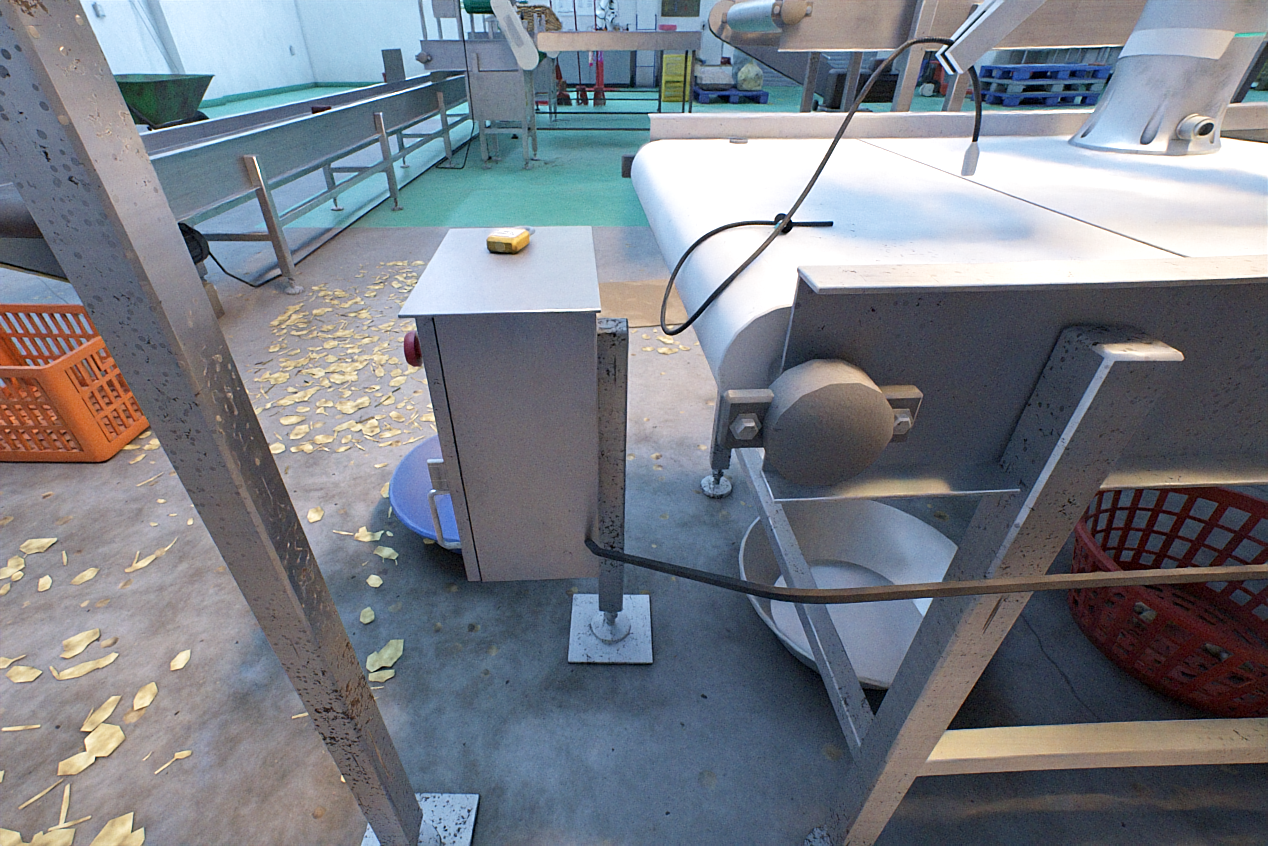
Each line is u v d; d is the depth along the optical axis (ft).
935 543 3.411
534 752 2.725
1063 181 2.028
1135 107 2.431
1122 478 1.223
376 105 10.308
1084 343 1.036
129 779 2.633
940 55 1.296
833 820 2.188
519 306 1.746
